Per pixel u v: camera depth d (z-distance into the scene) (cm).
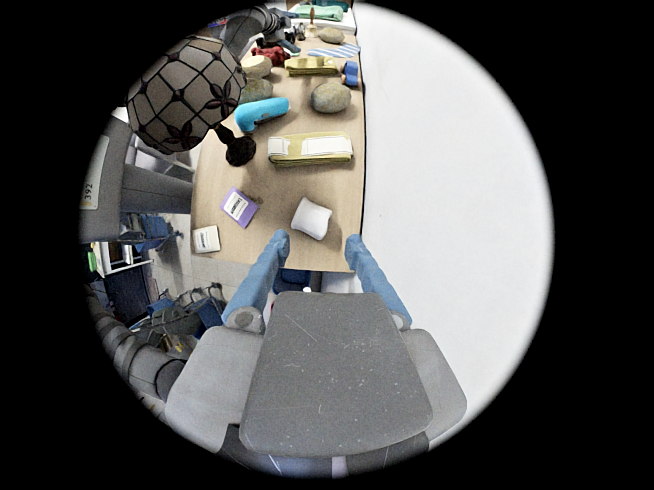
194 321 75.0
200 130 10.8
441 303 9.9
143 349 7.4
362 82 30.7
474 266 7.0
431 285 11.8
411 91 11.6
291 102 28.6
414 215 15.8
